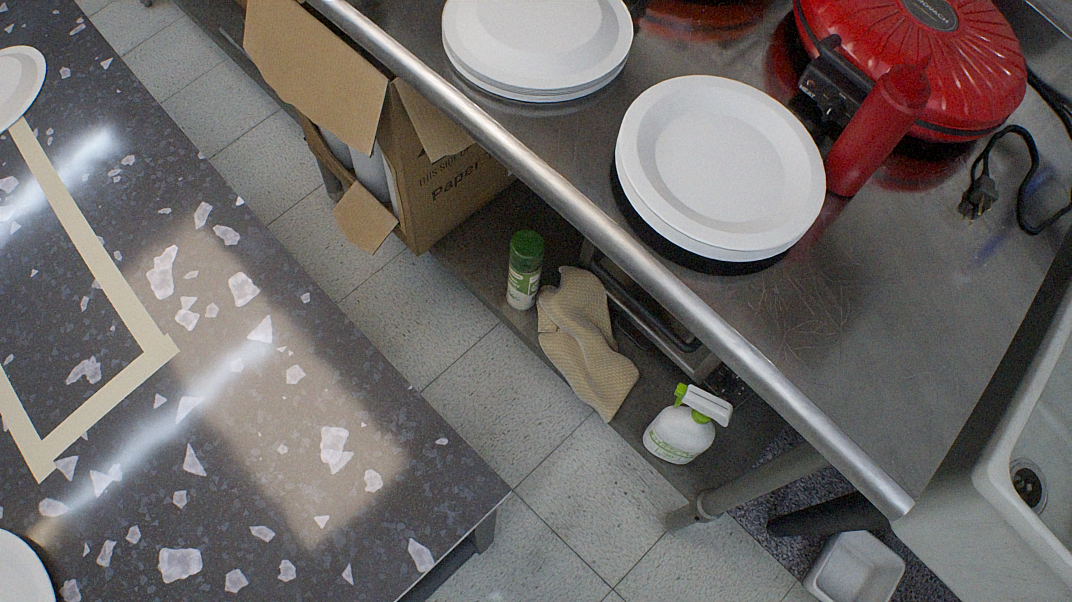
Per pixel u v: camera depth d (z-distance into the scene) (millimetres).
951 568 900
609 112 745
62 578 673
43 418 741
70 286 811
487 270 1329
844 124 748
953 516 803
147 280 823
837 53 682
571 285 1231
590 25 744
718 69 787
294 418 774
